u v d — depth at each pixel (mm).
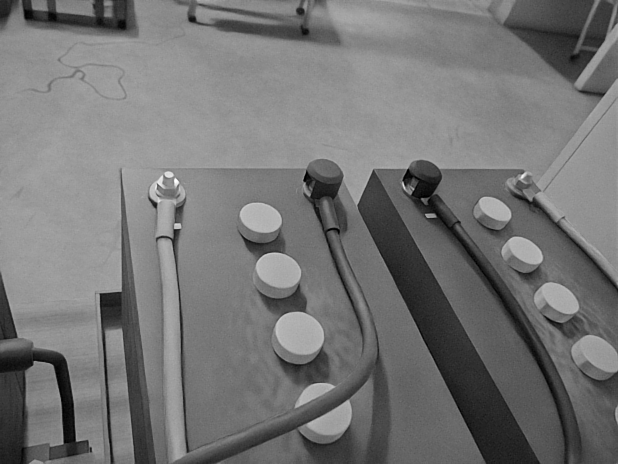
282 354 293
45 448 409
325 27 1927
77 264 942
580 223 614
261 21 1820
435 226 416
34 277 901
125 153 1176
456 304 362
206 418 261
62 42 1409
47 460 404
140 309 294
